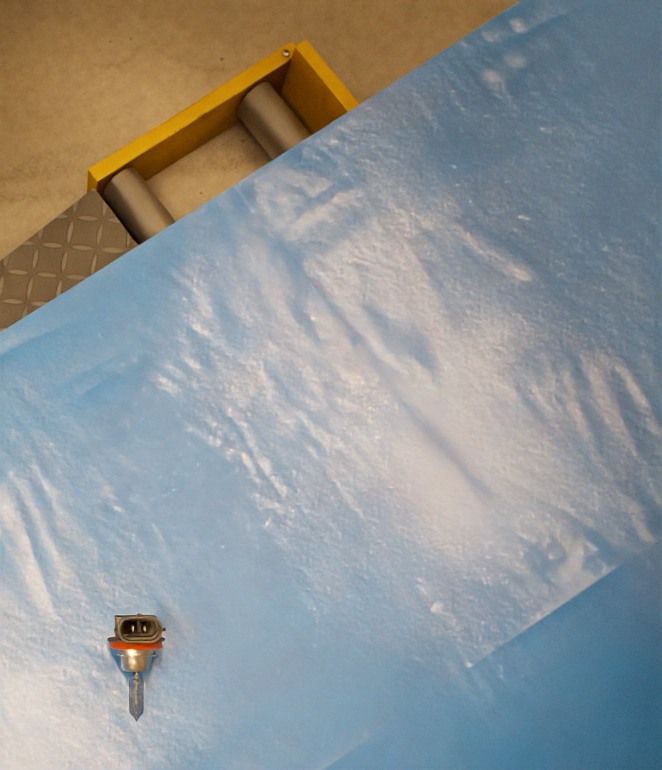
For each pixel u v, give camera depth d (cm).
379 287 66.3
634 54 69.6
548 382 64.8
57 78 168.2
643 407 64.4
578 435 64.1
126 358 65.5
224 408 64.7
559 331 65.5
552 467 63.7
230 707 60.7
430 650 61.3
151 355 65.5
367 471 63.7
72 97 167.5
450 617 61.7
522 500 63.2
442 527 62.9
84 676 61.2
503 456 63.8
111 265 66.9
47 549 62.9
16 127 166.4
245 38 169.3
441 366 65.1
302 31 169.4
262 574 62.4
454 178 67.9
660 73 69.2
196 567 62.6
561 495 63.3
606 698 60.6
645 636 61.4
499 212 67.3
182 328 65.9
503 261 66.6
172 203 163.3
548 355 65.2
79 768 60.0
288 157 68.4
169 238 67.3
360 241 67.0
